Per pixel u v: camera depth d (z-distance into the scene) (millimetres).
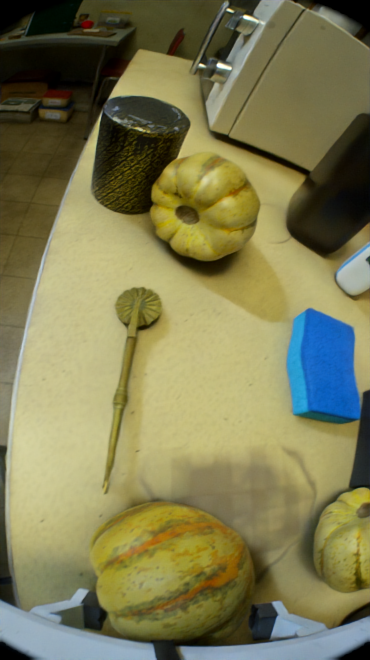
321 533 170
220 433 212
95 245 240
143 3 1060
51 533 147
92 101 1336
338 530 160
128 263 244
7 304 1055
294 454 225
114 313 222
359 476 224
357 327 318
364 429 251
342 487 227
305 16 169
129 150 200
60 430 176
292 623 77
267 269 299
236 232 214
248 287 279
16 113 1412
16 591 118
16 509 145
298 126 345
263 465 212
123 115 183
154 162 215
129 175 222
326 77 258
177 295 247
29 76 1341
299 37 207
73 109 1697
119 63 1394
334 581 142
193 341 235
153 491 180
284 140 371
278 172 404
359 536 144
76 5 725
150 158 209
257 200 218
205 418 213
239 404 227
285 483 212
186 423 207
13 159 1349
